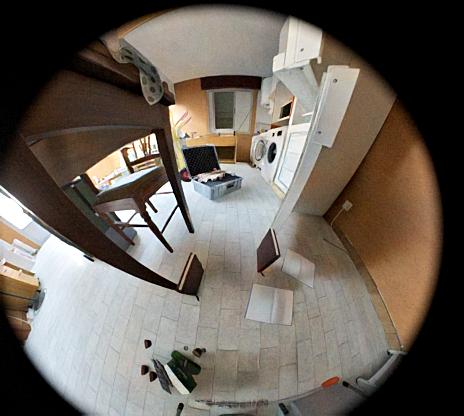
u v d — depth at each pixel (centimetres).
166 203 99.1
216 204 92.0
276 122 76.8
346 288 29.5
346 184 42.2
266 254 40.5
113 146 18.2
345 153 27.3
